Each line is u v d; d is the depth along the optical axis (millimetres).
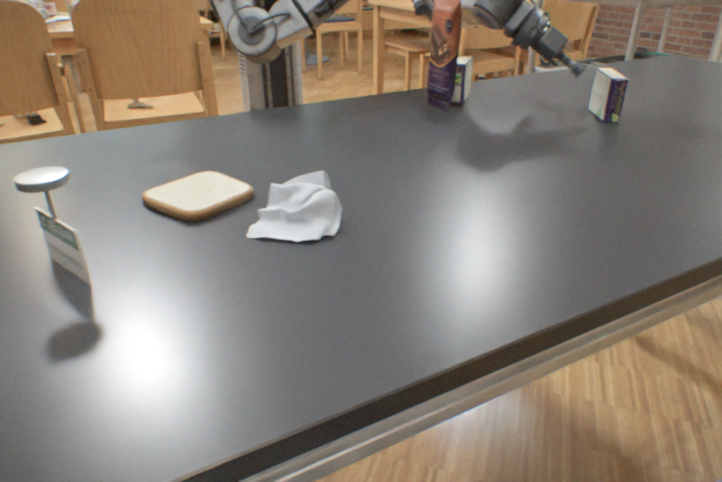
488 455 1228
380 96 1062
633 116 931
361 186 659
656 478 1173
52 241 486
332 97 4206
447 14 886
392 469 1195
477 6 908
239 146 794
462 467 1199
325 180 615
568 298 446
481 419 1322
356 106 995
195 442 317
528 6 887
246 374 367
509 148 783
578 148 782
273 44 1058
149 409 340
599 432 1285
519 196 631
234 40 1054
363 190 648
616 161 734
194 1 6056
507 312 429
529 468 1197
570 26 3156
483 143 803
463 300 444
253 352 388
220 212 589
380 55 3565
